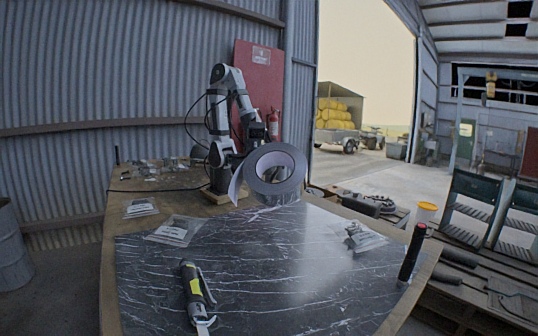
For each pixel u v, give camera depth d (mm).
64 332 694
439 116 8111
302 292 330
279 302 307
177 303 283
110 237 429
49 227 1230
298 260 420
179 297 296
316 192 2176
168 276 340
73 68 1219
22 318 639
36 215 1216
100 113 1464
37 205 1212
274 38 2337
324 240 498
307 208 687
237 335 241
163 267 362
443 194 3407
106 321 217
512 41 4307
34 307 744
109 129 1542
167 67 1729
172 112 1857
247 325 259
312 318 274
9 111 948
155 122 1689
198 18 1753
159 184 842
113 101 1500
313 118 3167
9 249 792
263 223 576
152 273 340
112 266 336
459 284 877
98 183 1561
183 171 1064
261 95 2265
